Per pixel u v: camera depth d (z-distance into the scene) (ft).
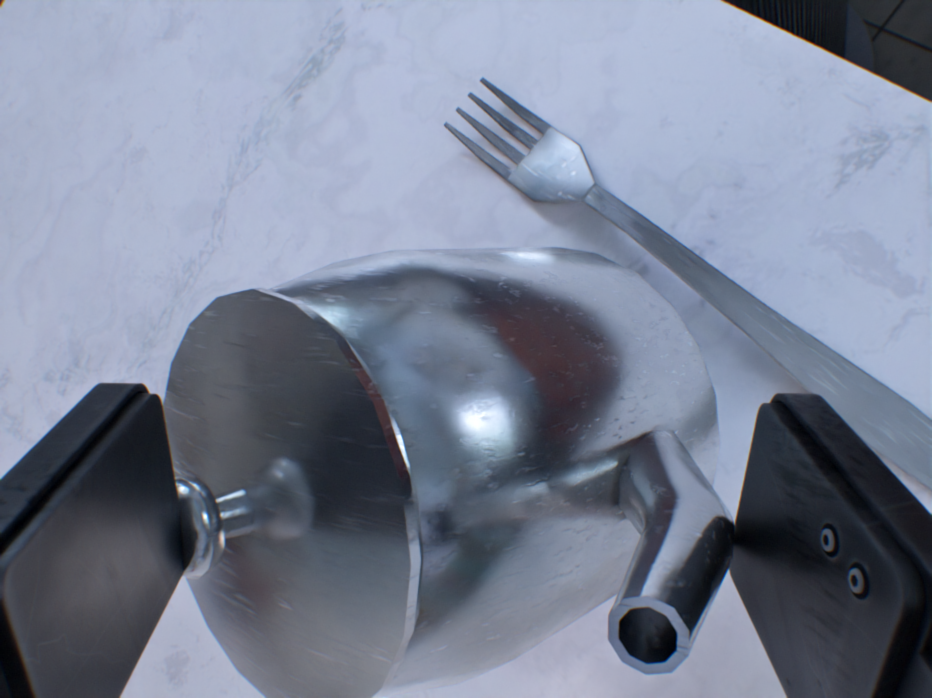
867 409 0.595
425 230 0.813
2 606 0.213
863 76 0.659
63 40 1.159
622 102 0.749
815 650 0.272
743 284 0.665
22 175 1.131
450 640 0.363
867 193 0.638
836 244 0.640
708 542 0.310
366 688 0.352
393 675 0.347
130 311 0.975
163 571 0.328
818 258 0.644
